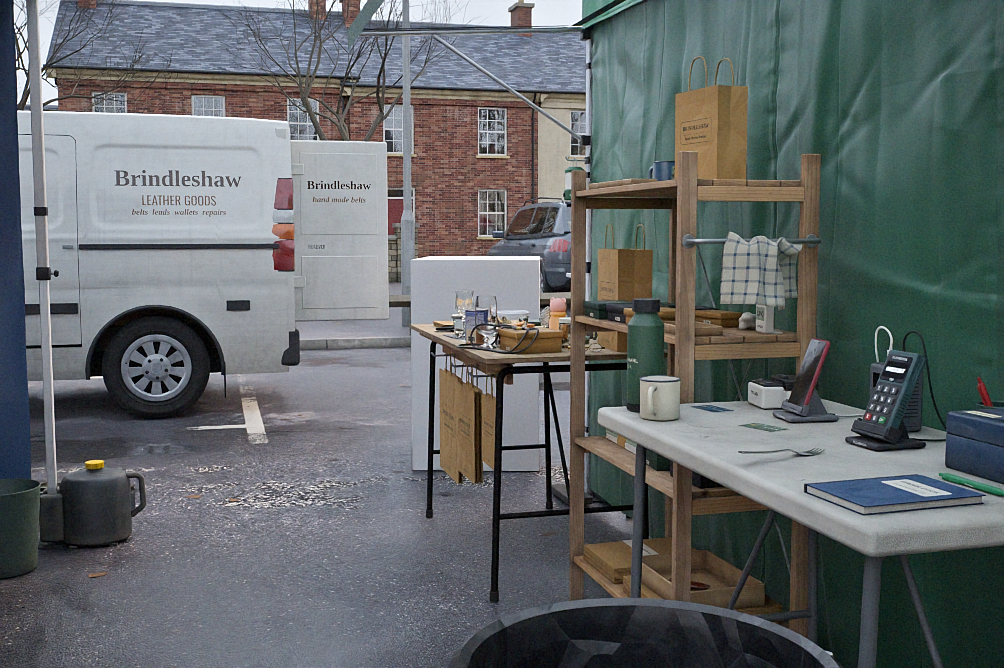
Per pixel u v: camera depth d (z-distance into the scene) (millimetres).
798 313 2477
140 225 6297
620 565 2924
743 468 1702
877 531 1358
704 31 3316
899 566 2407
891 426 1830
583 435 3132
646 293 3215
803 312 2464
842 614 2637
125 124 6329
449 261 4921
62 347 6263
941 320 2233
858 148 2524
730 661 1073
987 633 2139
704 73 3313
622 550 3063
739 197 2397
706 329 2454
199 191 6396
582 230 3073
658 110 3645
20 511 3449
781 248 2384
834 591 2673
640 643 1112
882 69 2434
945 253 2216
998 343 2082
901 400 1840
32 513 3496
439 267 4926
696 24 3360
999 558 2098
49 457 3812
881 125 2443
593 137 4279
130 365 6400
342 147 6825
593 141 4283
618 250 3186
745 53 3042
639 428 2086
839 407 2301
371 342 10501
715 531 3311
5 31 3678
